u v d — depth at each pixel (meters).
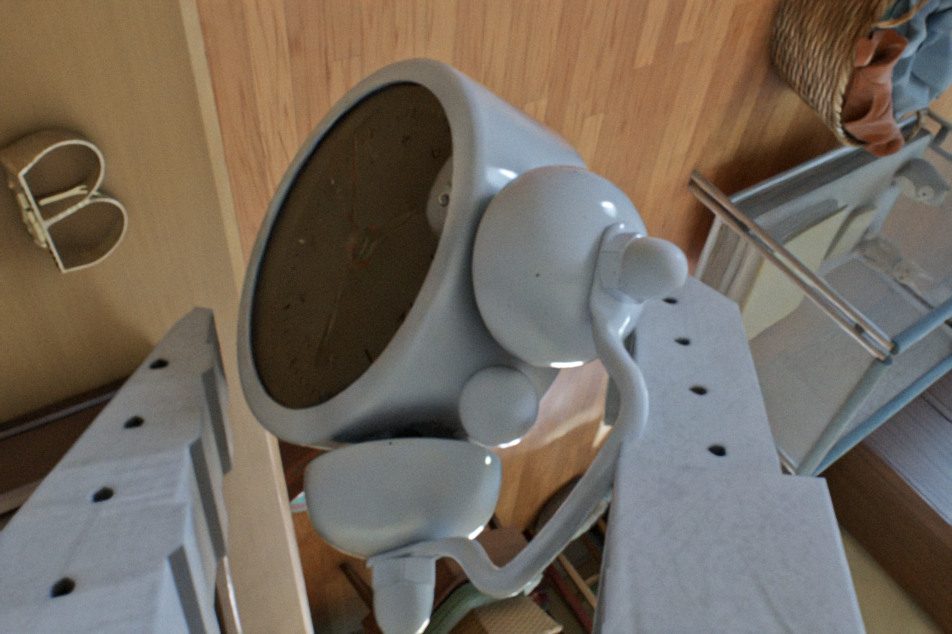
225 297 0.272
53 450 0.243
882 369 1.896
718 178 2.324
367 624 2.297
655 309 0.105
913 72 2.015
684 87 1.898
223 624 0.364
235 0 1.070
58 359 0.245
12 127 0.192
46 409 0.252
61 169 0.207
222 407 0.094
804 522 0.061
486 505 0.098
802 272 1.997
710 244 2.243
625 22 1.607
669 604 0.054
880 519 3.820
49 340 0.238
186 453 0.077
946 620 3.706
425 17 1.286
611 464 0.080
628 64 1.703
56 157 0.204
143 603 0.062
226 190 0.248
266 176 1.292
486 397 0.091
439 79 0.107
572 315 0.087
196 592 0.071
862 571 3.929
